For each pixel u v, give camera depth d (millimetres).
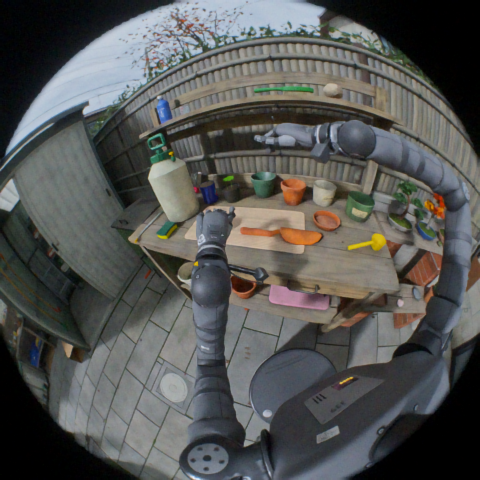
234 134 777
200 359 347
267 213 623
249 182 791
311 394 193
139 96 592
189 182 618
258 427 526
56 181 541
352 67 205
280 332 1027
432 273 448
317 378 565
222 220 333
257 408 505
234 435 111
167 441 382
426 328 101
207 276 226
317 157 173
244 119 525
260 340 1007
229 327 1110
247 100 367
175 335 1097
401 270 959
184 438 438
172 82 521
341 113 464
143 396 680
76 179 752
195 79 507
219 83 403
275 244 499
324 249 458
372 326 845
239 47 296
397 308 555
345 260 414
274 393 557
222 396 209
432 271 451
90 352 888
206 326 257
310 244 473
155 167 504
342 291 444
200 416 149
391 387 68
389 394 58
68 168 621
